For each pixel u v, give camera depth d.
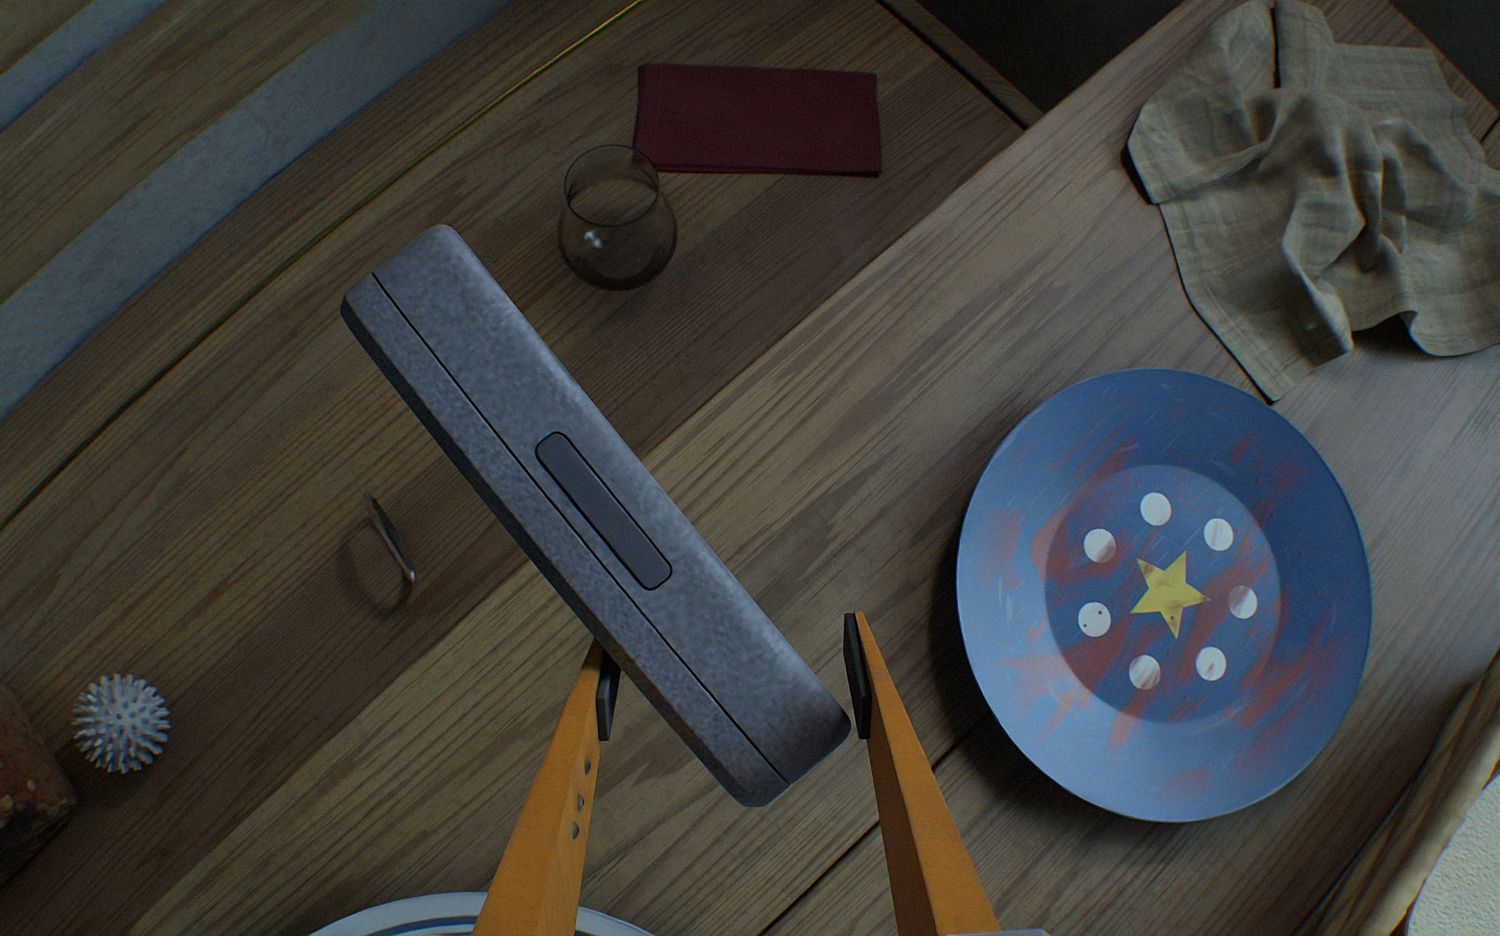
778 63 0.815
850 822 0.414
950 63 0.835
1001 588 0.425
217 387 0.719
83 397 0.708
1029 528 0.434
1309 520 0.444
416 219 0.760
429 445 0.724
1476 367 0.487
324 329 0.736
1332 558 0.439
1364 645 0.428
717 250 0.774
